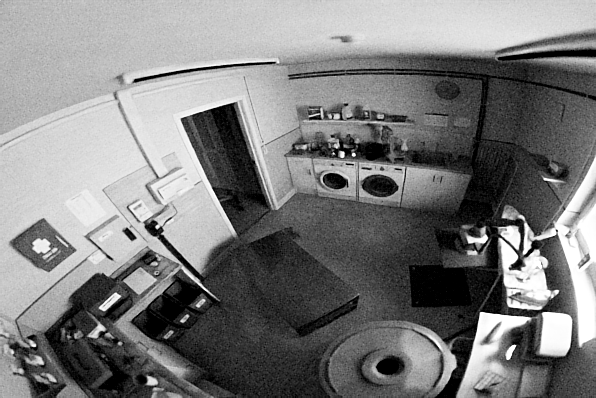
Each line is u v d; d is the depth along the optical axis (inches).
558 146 48.67
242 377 56.79
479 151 98.89
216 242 105.26
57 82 16.53
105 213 58.97
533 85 58.93
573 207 41.26
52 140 40.62
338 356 38.54
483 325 36.70
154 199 72.94
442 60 78.98
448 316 66.43
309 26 21.65
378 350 37.83
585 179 34.90
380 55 74.58
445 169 98.39
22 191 36.47
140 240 67.94
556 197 49.53
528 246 50.65
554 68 33.09
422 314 70.18
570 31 6.26
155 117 65.45
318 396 48.21
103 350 38.34
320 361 38.01
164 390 30.12
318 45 40.72
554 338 21.84
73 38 7.96
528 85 63.60
